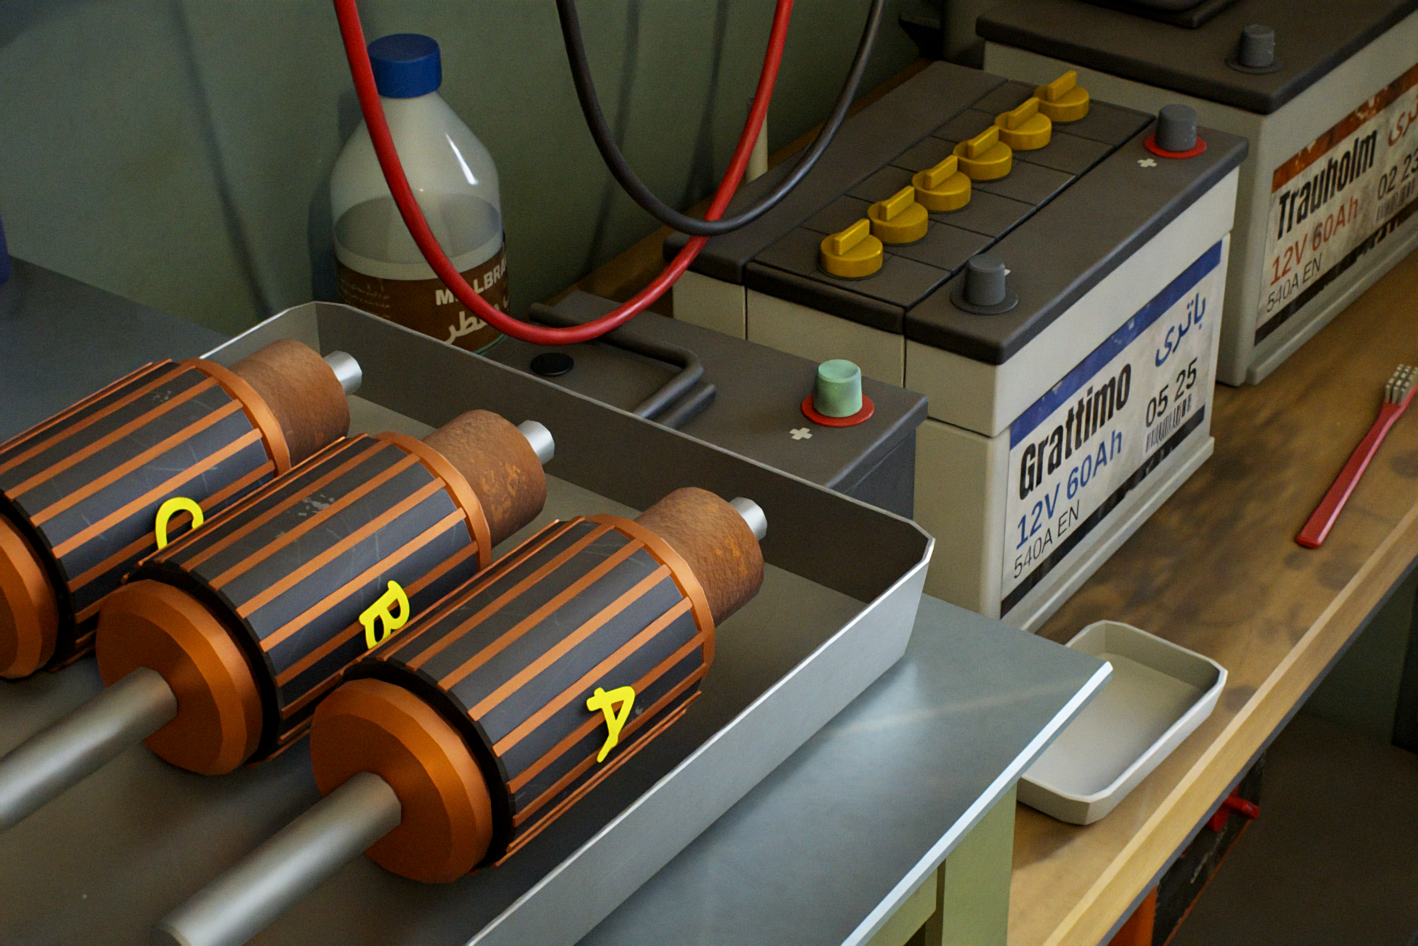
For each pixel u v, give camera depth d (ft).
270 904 1.633
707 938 1.748
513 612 1.764
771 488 2.073
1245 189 4.266
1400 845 5.574
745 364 3.442
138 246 3.881
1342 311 4.693
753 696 1.967
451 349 2.246
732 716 1.947
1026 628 3.832
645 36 4.830
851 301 3.599
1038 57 4.413
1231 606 3.919
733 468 2.091
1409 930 5.348
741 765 1.832
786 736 1.877
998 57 4.465
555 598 1.779
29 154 3.643
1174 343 4.032
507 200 4.625
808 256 3.702
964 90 4.183
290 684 1.816
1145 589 3.961
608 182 4.876
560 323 3.458
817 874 1.801
